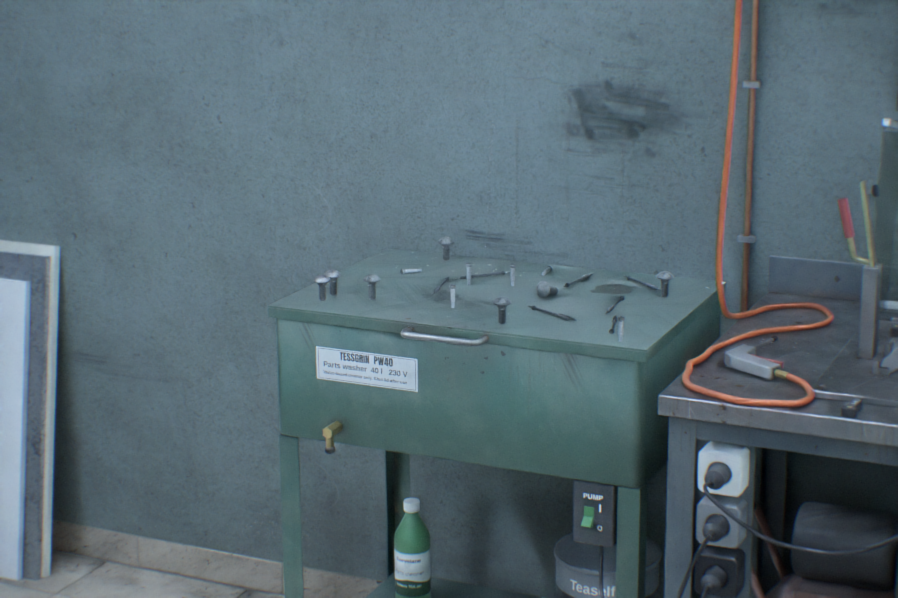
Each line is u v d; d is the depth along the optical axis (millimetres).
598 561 3192
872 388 2655
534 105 3418
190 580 4068
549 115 3410
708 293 3087
